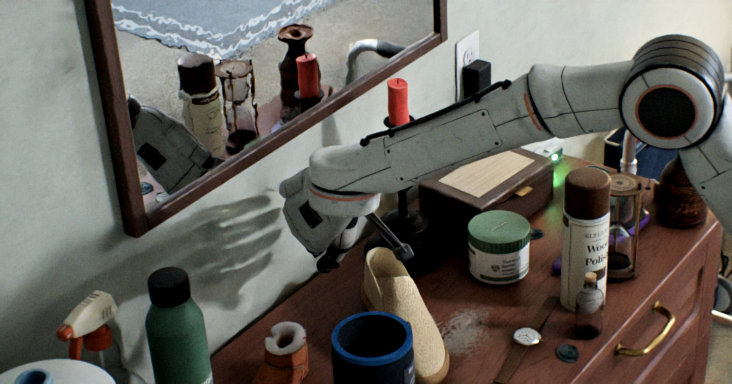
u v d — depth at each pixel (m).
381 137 1.480
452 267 1.982
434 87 2.155
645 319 1.938
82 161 1.533
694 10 3.037
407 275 1.855
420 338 1.740
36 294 1.531
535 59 2.431
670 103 1.286
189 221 1.726
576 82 1.342
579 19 2.540
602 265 1.829
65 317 1.582
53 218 1.519
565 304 1.872
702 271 2.112
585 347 1.793
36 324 1.544
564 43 2.514
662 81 1.282
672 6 2.918
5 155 1.433
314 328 1.863
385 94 2.037
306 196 1.652
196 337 1.592
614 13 2.669
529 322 1.850
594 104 1.340
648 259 1.975
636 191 1.850
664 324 2.024
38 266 1.521
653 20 2.850
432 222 2.061
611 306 1.874
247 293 1.880
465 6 2.165
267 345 1.720
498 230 1.925
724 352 3.114
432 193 2.031
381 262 1.924
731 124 1.312
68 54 1.468
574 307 1.861
